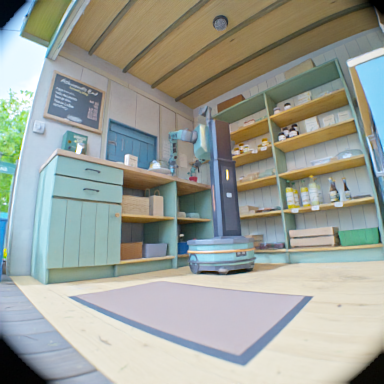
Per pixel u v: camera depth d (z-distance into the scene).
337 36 2.142
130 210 1.853
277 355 0.420
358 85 0.867
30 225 1.651
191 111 3.623
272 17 1.988
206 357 0.436
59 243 1.332
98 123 2.295
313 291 0.908
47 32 2.026
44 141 1.858
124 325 0.634
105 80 2.474
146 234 2.409
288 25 2.068
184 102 3.471
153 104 2.991
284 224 2.023
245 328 0.573
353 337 0.440
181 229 2.869
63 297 0.955
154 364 0.411
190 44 2.349
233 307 0.772
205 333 0.556
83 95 2.218
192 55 2.500
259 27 2.114
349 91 2.068
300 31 2.093
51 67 2.005
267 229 2.447
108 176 1.692
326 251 1.762
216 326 0.601
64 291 1.081
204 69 2.750
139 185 2.344
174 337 0.539
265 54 2.484
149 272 1.824
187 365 0.406
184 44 2.347
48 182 1.483
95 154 2.216
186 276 1.554
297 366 0.367
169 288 1.149
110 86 2.503
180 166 3.143
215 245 1.563
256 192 2.615
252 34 2.206
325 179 2.118
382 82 0.685
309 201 2.048
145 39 2.258
